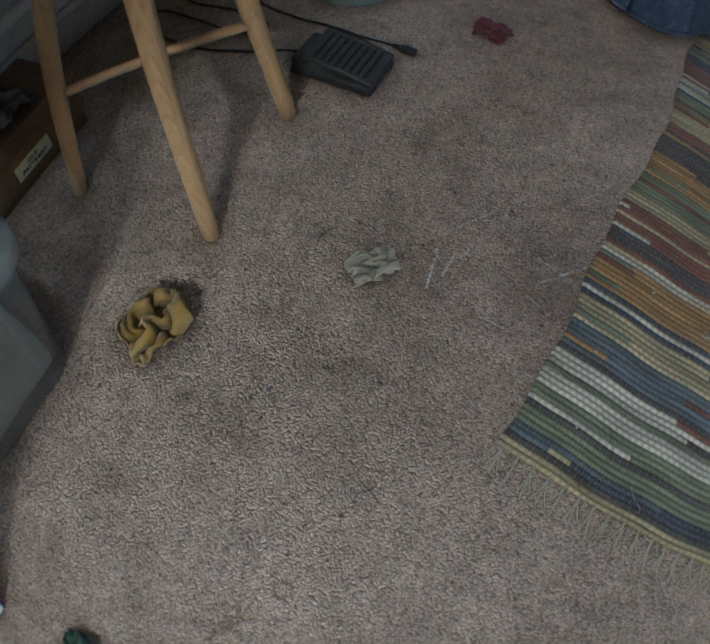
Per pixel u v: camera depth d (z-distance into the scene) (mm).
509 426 788
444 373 822
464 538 727
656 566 696
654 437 771
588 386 806
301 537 731
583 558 709
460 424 791
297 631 679
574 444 772
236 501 751
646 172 968
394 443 782
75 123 1019
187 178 817
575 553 712
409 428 790
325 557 720
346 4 1159
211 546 725
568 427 782
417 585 703
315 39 1068
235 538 730
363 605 693
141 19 624
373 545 726
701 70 1097
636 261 891
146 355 818
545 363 825
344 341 845
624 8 1125
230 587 703
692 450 760
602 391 803
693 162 980
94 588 696
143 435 789
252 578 708
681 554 700
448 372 823
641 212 931
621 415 787
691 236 911
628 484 745
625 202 940
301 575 710
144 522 738
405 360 831
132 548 722
